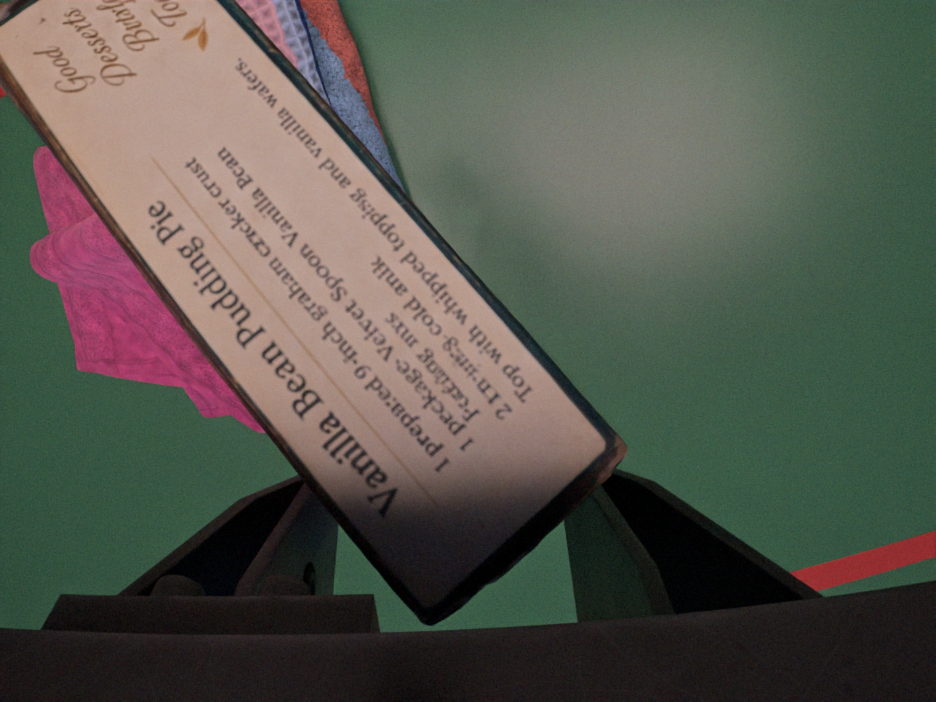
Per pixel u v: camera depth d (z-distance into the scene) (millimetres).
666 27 305
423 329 73
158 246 73
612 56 311
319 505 94
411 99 325
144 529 419
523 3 307
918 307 333
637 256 339
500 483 71
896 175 314
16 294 376
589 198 333
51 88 76
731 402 359
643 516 91
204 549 81
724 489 375
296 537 80
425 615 68
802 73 305
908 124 306
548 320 354
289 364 71
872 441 358
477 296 75
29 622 458
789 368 350
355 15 315
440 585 69
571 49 312
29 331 383
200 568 81
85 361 370
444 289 74
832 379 350
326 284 74
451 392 72
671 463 372
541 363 74
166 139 76
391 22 315
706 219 331
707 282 340
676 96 314
